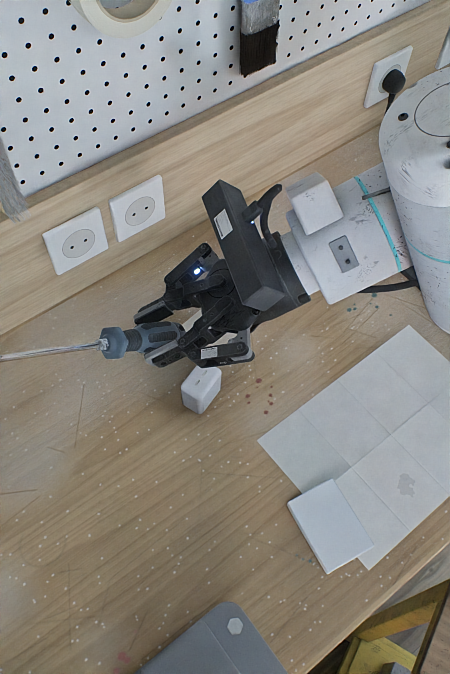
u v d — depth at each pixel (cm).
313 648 68.8
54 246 80.7
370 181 53.4
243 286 50.1
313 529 73.8
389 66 99.7
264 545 74.4
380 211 52.2
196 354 57.9
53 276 86.3
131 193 82.7
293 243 55.9
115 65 67.2
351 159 108.1
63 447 80.1
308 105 95.0
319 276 54.0
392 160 38.4
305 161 106.3
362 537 73.4
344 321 90.9
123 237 88.4
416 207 39.8
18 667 67.2
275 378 85.9
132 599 71.0
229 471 79.0
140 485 77.8
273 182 104.9
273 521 75.9
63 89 65.3
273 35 75.0
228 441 81.0
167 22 67.5
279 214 101.2
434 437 81.9
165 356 59.7
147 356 60.0
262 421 82.6
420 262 45.9
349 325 90.6
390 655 135.8
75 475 78.2
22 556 73.1
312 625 70.0
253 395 84.5
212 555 73.7
